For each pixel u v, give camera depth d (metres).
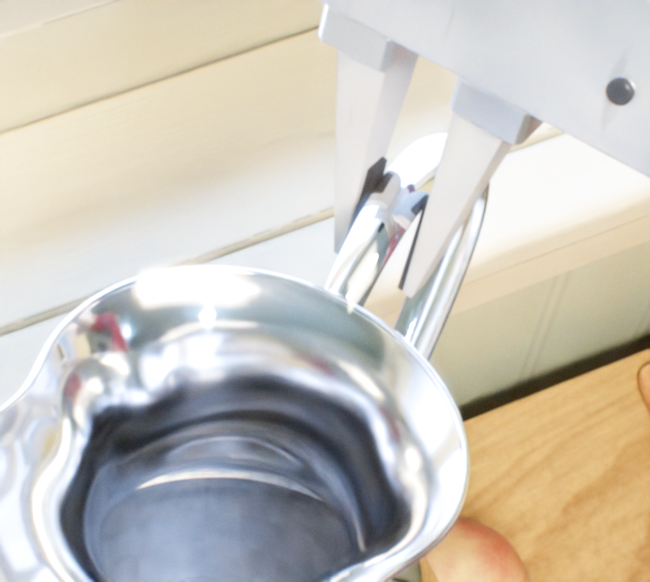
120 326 0.402
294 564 0.539
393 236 0.407
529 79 0.349
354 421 0.406
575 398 0.916
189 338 0.410
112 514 0.517
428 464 0.385
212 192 0.681
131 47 0.681
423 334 0.514
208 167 0.687
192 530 0.535
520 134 0.370
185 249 0.668
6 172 0.682
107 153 0.688
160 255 0.666
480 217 0.487
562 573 0.869
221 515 0.532
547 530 0.880
